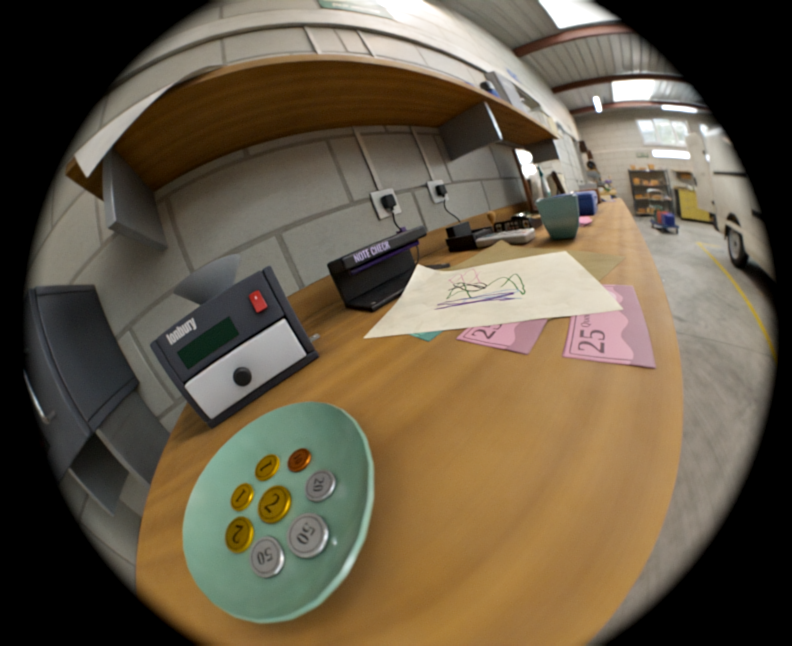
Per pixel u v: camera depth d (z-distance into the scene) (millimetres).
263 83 172
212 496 88
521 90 1085
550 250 317
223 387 194
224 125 219
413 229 409
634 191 3177
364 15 277
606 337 114
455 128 598
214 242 361
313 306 509
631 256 189
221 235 368
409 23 412
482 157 825
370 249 363
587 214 509
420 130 611
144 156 124
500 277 284
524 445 86
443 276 382
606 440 64
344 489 93
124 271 224
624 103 1408
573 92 1881
